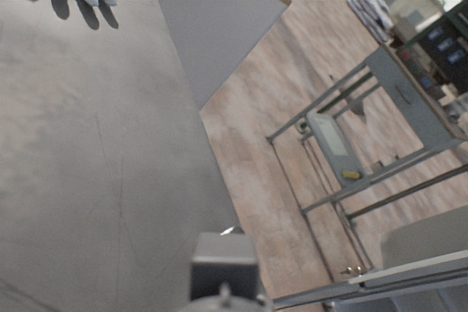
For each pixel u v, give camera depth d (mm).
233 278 121
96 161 246
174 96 356
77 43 303
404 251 1785
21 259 180
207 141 350
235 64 1231
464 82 1606
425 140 1304
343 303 1384
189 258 252
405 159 1374
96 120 268
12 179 200
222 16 1012
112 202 235
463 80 1609
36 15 290
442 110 1436
